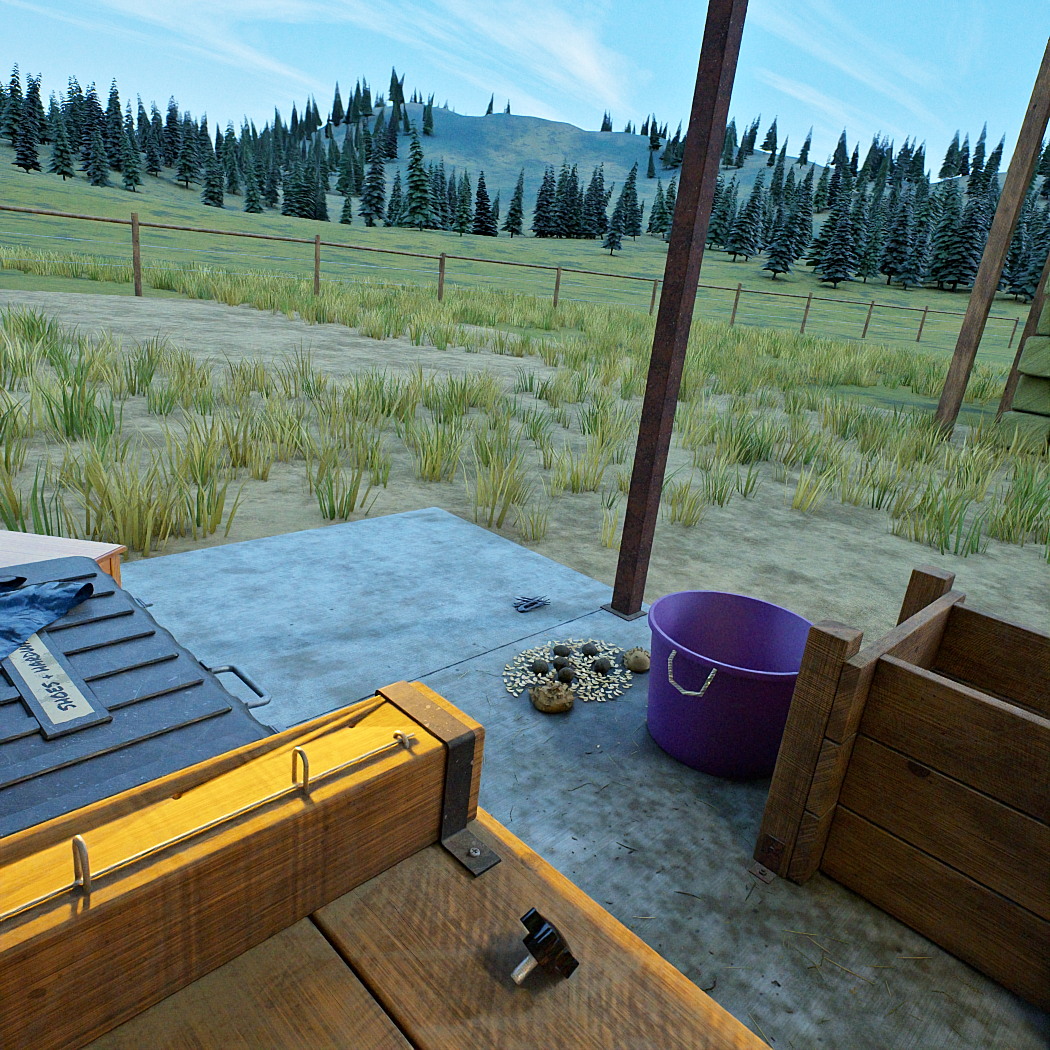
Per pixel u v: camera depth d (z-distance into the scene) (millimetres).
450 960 507
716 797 2037
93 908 411
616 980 506
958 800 1565
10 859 436
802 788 1711
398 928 526
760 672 1956
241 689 2272
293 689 2300
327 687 2330
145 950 439
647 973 514
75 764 891
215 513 3405
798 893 1750
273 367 7685
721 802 2020
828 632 1615
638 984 505
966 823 1562
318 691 2304
